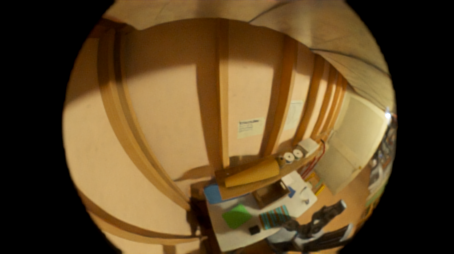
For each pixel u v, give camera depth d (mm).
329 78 692
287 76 500
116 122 242
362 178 828
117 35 114
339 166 1098
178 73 388
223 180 601
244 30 359
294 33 125
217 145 668
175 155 605
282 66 513
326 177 1374
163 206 479
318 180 1486
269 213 725
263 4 60
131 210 185
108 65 132
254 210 778
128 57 243
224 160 635
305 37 123
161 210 428
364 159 536
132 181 297
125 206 164
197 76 424
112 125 236
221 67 359
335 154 1233
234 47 399
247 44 404
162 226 325
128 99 305
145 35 228
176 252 217
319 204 1039
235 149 741
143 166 387
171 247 228
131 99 349
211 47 372
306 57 520
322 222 232
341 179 978
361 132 672
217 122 580
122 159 277
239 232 577
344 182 876
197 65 398
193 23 283
